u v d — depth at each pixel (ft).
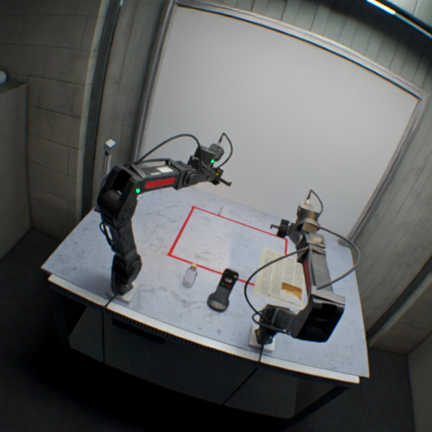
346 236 5.213
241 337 3.213
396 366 6.551
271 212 5.289
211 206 5.040
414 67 3.734
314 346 3.323
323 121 4.253
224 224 4.752
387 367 6.488
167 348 4.973
